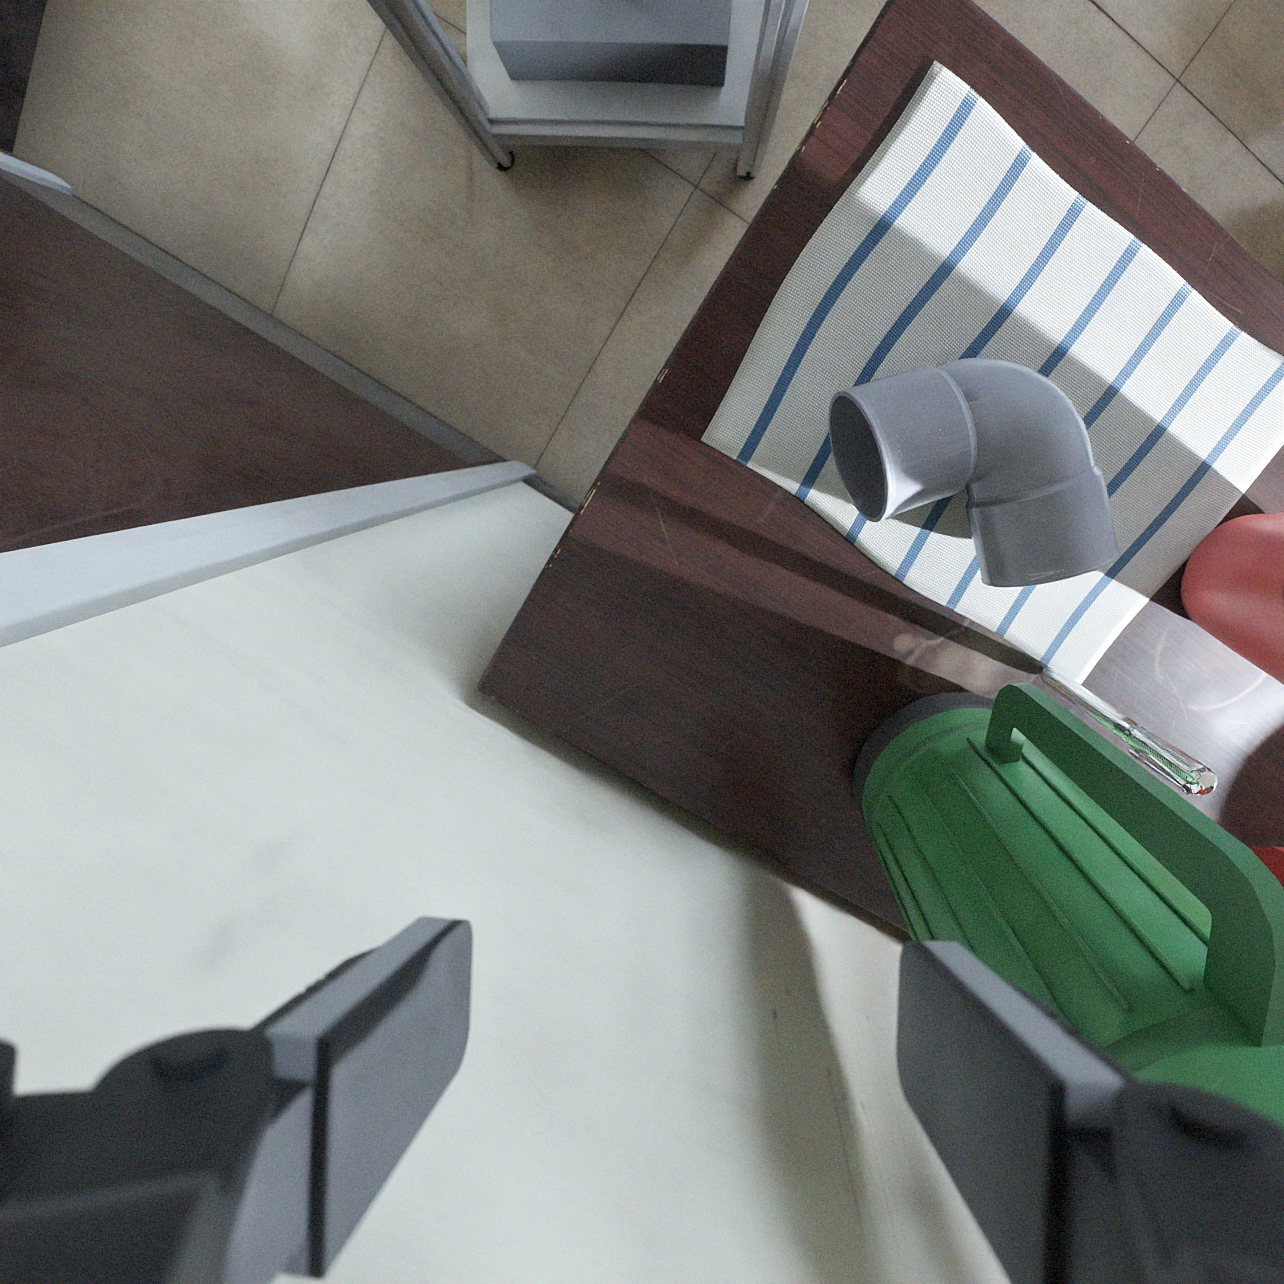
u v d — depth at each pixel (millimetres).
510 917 284
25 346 466
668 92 830
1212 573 322
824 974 381
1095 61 893
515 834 334
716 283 314
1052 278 301
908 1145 295
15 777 202
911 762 342
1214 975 167
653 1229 199
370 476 680
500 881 299
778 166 977
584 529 363
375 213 1031
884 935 466
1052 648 371
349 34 935
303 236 1048
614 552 367
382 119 978
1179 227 289
